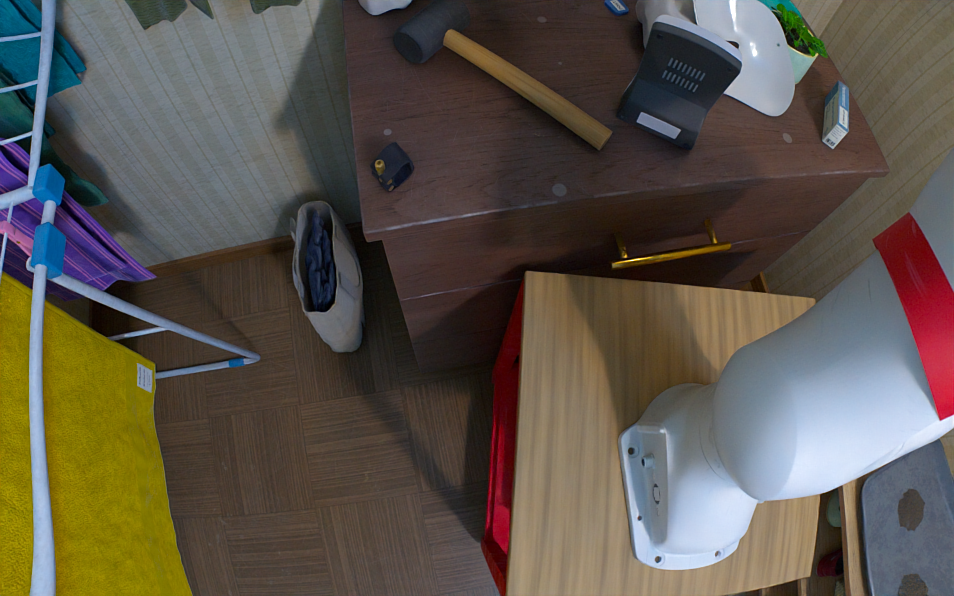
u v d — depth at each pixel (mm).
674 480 518
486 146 537
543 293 664
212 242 1241
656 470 558
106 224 1022
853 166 566
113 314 1273
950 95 590
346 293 1067
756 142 561
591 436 613
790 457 246
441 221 512
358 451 1208
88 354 607
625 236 672
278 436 1207
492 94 559
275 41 720
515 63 574
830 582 771
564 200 523
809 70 616
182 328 808
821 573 760
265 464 1185
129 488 633
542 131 546
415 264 627
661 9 535
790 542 573
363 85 557
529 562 566
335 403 1239
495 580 703
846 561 635
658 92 497
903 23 633
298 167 1049
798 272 1170
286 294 1315
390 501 1176
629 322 657
